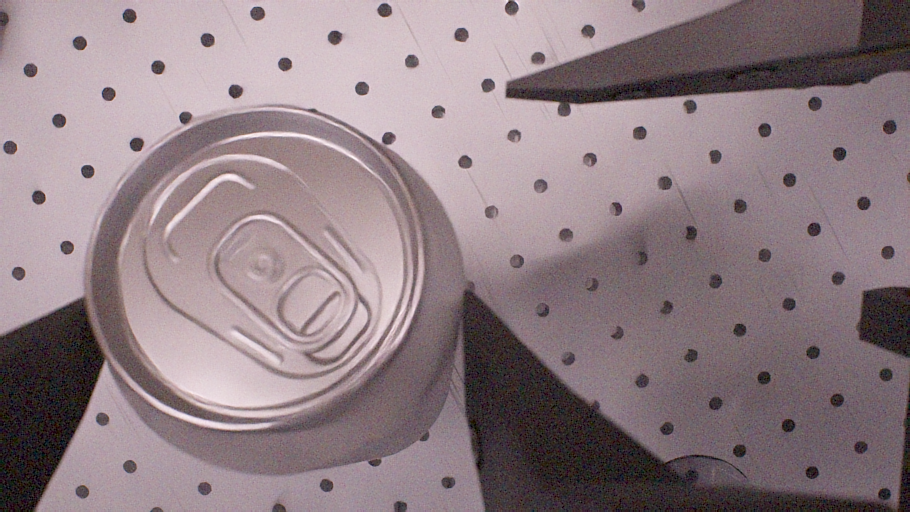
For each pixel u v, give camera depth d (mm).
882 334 129
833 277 316
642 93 126
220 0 297
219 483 311
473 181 303
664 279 306
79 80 299
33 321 111
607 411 310
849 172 304
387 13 310
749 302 307
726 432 311
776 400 310
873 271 307
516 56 300
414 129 301
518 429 82
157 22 297
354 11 298
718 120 302
